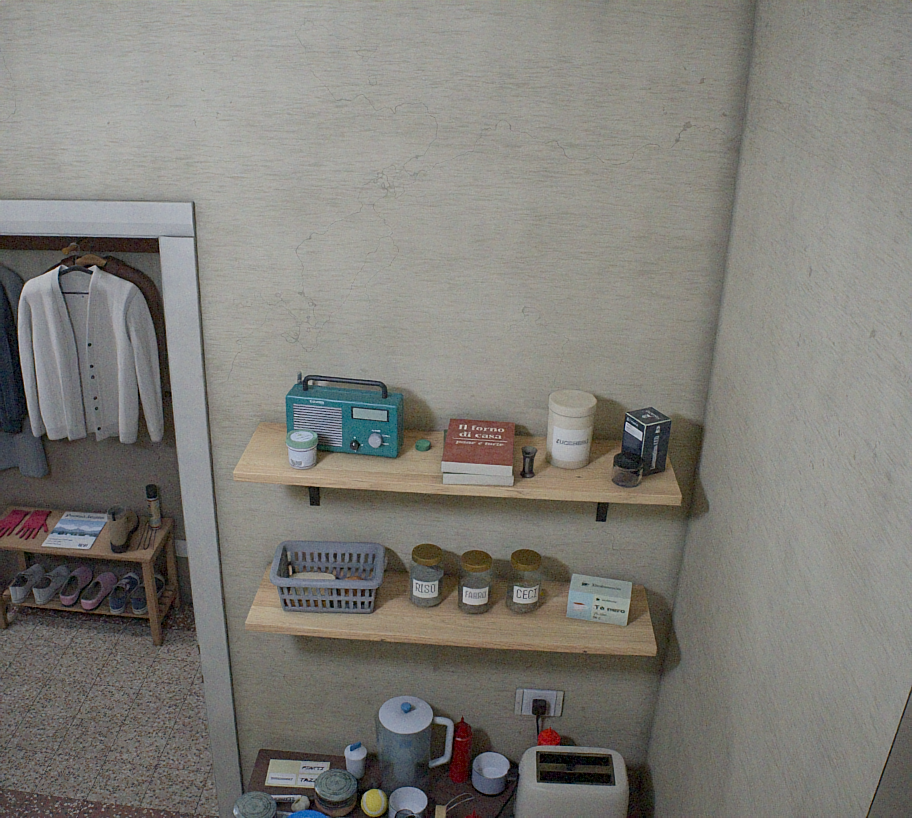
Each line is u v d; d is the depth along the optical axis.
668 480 1.927
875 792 1.036
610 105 1.819
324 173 1.917
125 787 3.259
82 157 1.942
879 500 1.098
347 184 1.922
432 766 2.349
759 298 1.661
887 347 1.098
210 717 2.495
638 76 1.793
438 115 1.854
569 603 2.102
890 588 1.048
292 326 2.052
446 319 2.017
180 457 2.188
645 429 1.892
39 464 3.921
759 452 1.617
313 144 1.896
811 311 1.380
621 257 1.934
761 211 1.665
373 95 1.849
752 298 1.707
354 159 1.901
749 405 1.696
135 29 1.832
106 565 4.250
